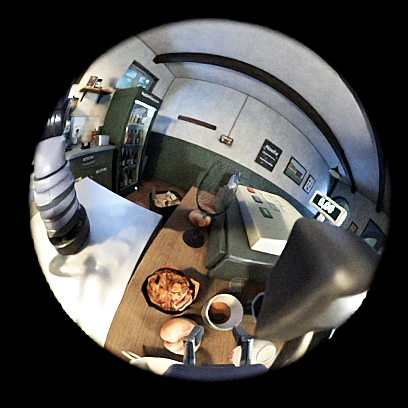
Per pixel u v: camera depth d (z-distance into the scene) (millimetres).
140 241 276
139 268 158
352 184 922
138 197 1602
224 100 1550
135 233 289
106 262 156
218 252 185
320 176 1926
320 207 239
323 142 1168
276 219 256
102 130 739
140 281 136
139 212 371
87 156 468
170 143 2070
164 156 2214
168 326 70
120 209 327
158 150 2153
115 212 302
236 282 213
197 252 264
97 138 550
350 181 933
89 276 88
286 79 483
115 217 286
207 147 2069
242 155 2072
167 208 1039
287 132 1664
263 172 2175
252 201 333
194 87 1416
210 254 223
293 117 1283
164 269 145
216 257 189
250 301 132
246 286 213
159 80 1006
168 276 122
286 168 2027
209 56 492
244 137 1893
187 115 1765
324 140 1084
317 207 253
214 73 988
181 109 1698
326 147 1202
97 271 117
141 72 582
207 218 356
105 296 83
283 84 597
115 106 600
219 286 197
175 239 270
